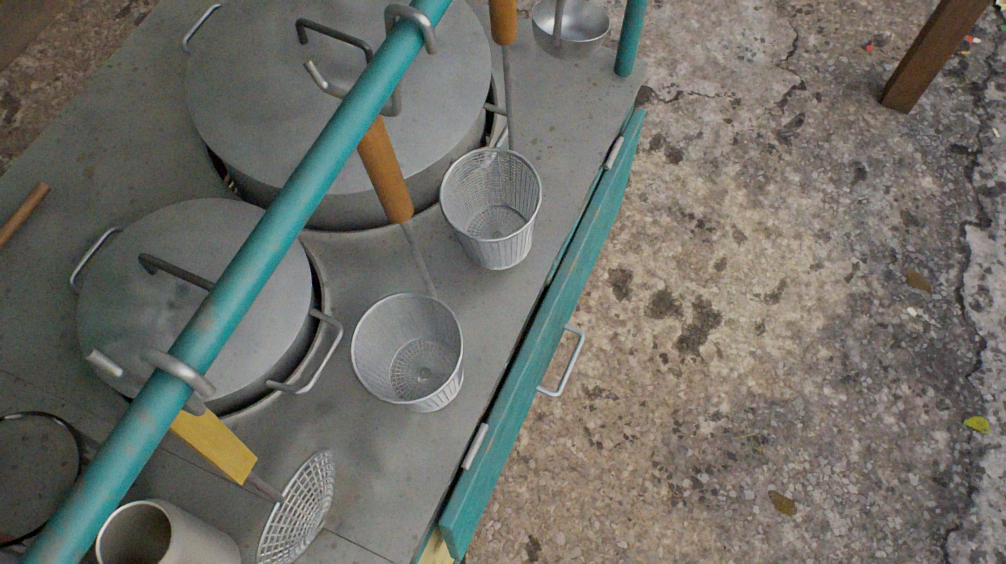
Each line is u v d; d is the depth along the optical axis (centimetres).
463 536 89.8
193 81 90.9
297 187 31.0
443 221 92.0
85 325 80.1
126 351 78.2
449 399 79.0
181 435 37.7
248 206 87.1
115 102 98.9
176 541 60.0
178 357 27.7
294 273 83.0
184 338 28.1
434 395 68.5
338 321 83.9
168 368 26.7
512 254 82.8
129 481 26.4
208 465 78.5
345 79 89.5
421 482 78.1
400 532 75.9
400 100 40.4
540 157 96.4
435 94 89.7
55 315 85.6
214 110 88.7
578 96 100.8
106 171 94.2
